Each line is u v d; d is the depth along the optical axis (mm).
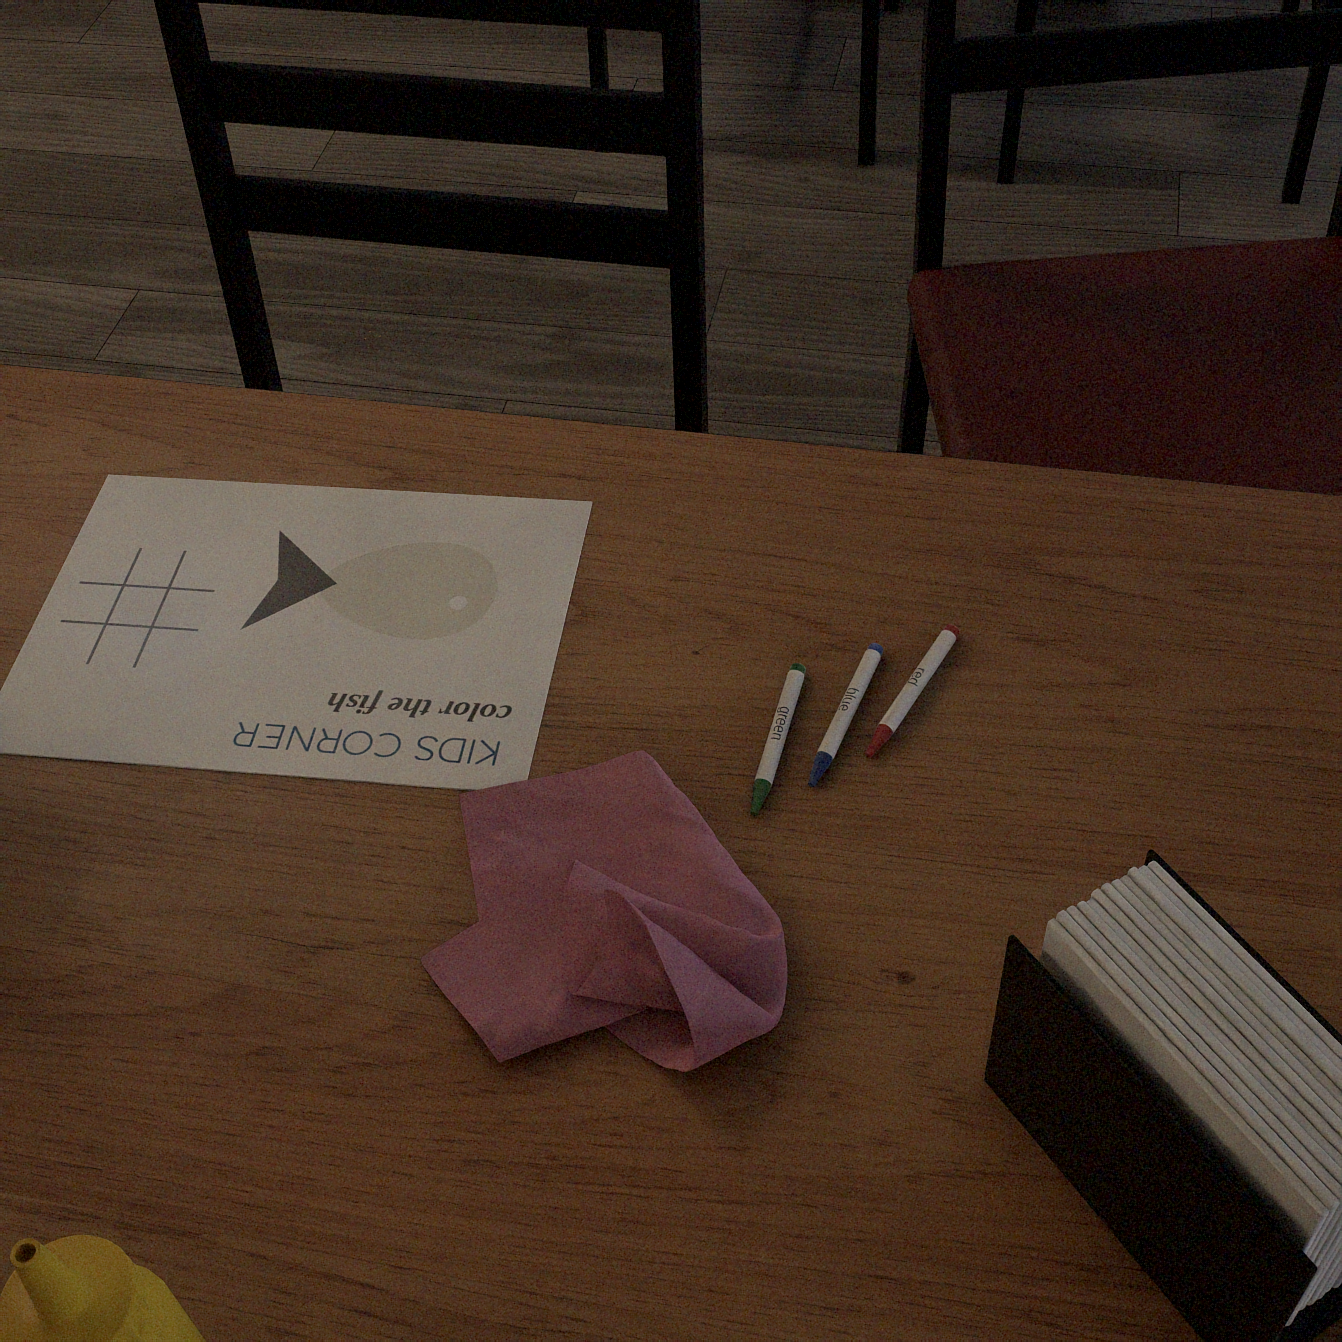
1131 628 878
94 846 824
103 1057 750
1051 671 862
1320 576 894
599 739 850
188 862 815
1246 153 2431
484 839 813
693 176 1239
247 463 995
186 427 1019
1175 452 1365
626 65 2671
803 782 826
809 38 2693
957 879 786
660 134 1231
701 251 1291
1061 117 2514
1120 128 2487
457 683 877
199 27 1264
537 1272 678
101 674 894
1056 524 928
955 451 1390
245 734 863
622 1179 701
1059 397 1414
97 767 856
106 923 795
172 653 901
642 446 986
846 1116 714
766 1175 699
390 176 2509
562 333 2253
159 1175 713
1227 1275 605
